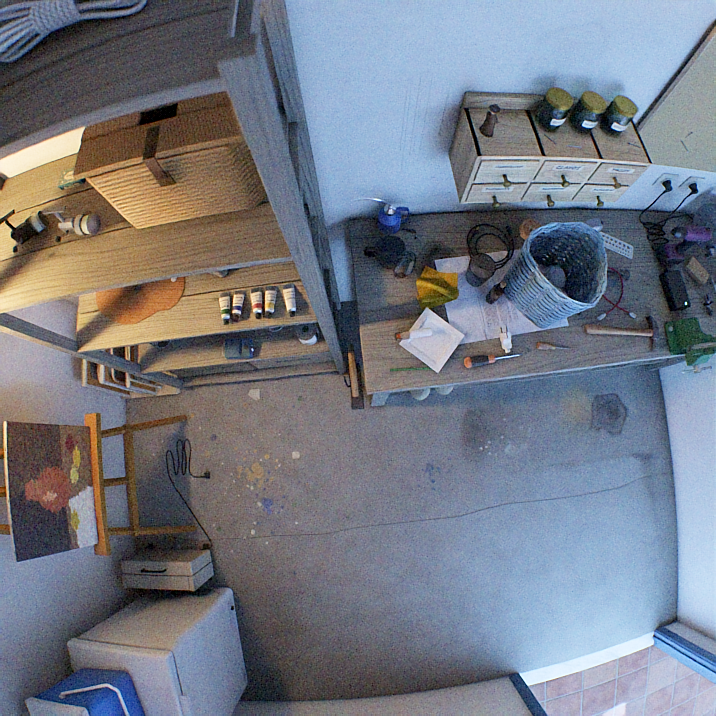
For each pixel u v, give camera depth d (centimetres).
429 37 68.7
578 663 187.1
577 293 123.0
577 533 201.9
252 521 205.1
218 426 214.2
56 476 122.3
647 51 66.5
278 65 68.6
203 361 162.0
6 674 88.0
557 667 187.2
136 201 68.9
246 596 197.5
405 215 141.6
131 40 35.9
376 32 66.9
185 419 212.6
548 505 205.1
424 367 129.6
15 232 74.1
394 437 212.8
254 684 187.6
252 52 32.1
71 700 87.0
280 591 198.2
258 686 187.4
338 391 217.3
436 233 138.4
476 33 67.5
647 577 195.4
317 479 209.1
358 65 75.2
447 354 128.9
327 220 139.7
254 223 78.2
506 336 127.8
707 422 177.5
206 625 154.4
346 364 219.8
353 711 173.9
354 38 68.0
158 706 111.8
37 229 76.5
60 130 34.8
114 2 33.6
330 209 132.8
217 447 212.2
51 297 76.1
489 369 129.8
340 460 210.8
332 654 191.5
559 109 78.8
